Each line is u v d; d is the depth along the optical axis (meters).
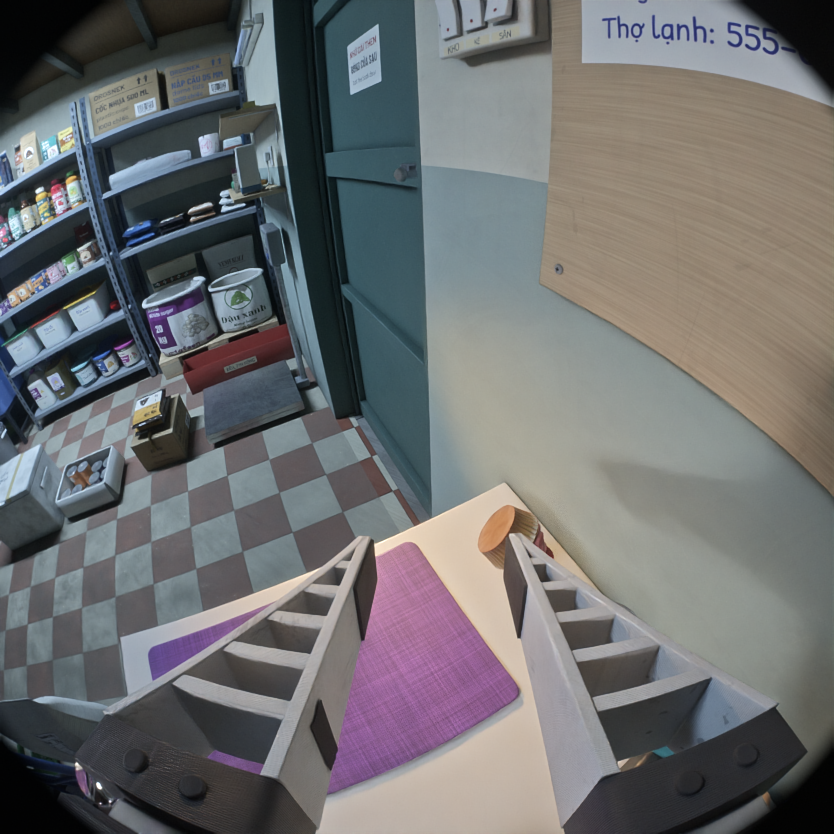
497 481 0.482
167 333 1.905
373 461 1.507
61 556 1.079
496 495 0.443
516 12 0.140
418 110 0.319
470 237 0.345
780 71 0.053
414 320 0.895
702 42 0.075
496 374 0.398
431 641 0.314
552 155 0.202
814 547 0.125
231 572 1.129
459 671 0.290
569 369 0.294
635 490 0.265
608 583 0.327
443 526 0.415
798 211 0.087
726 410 0.173
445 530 0.411
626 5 0.090
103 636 0.866
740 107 0.084
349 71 0.664
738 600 0.183
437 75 0.265
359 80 0.646
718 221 0.128
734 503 0.180
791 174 0.081
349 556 0.105
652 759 0.177
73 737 0.367
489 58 0.205
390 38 0.475
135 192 1.657
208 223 1.756
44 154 0.934
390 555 0.386
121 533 1.211
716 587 0.202
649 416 0.233
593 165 0.180
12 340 1.360
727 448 0.179
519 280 0.308
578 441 0.314
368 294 1.136
